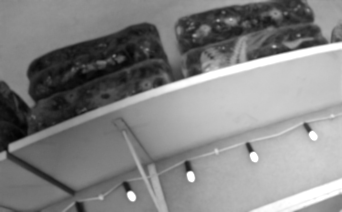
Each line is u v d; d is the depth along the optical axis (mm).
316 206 2228
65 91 618
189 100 665
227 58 666
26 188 651
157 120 683
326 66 749
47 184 683
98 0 978
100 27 951
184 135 801
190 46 685
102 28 951
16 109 641
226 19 692
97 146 665
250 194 890
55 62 610
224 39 710
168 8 1007
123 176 847
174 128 747
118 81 624
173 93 617
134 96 593
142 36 663
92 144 649
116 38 642
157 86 627
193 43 679
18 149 533
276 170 919
